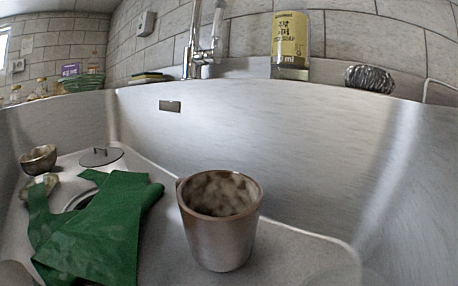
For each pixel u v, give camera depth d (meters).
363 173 0.148
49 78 0.464
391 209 0.112
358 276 0.108
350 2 0.176
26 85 0.317
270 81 0.188
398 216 0.097
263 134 0.205
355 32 0.192
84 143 0.383
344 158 0.158
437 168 0.060
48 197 0.150
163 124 0.312
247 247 0.134
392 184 0.119
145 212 0.208
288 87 0.178
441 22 0.078
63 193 0.180
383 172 0.131
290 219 0.204
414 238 0.060
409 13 0.119
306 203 0.189
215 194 0.185
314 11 0.216
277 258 0.155
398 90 0.170
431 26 0.098
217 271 0.132
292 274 0.132
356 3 0.171
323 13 0.209
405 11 0.122
